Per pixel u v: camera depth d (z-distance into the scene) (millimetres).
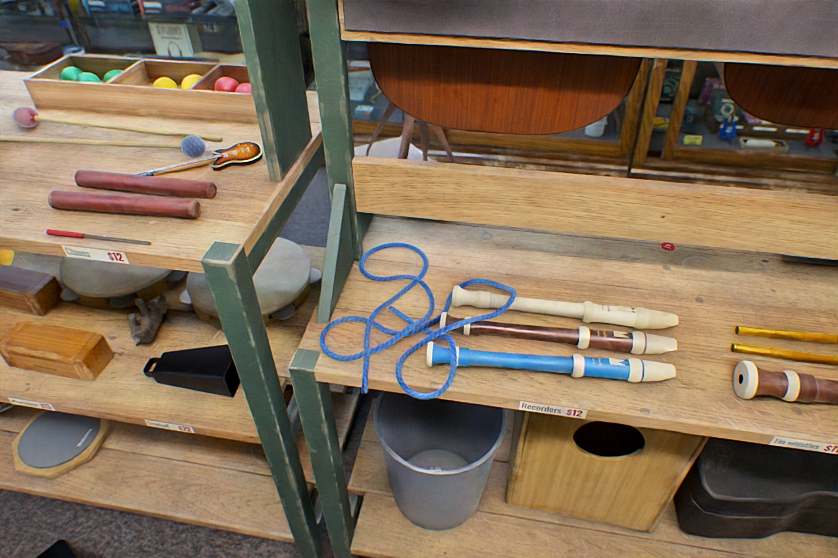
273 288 1098
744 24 602
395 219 1026
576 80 746
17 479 1237
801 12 585
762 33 605
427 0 643
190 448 1296
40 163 827
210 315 1063
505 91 773
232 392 960
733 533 1106
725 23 605
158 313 1040
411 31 669
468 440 1221
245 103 903
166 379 958
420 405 1187
